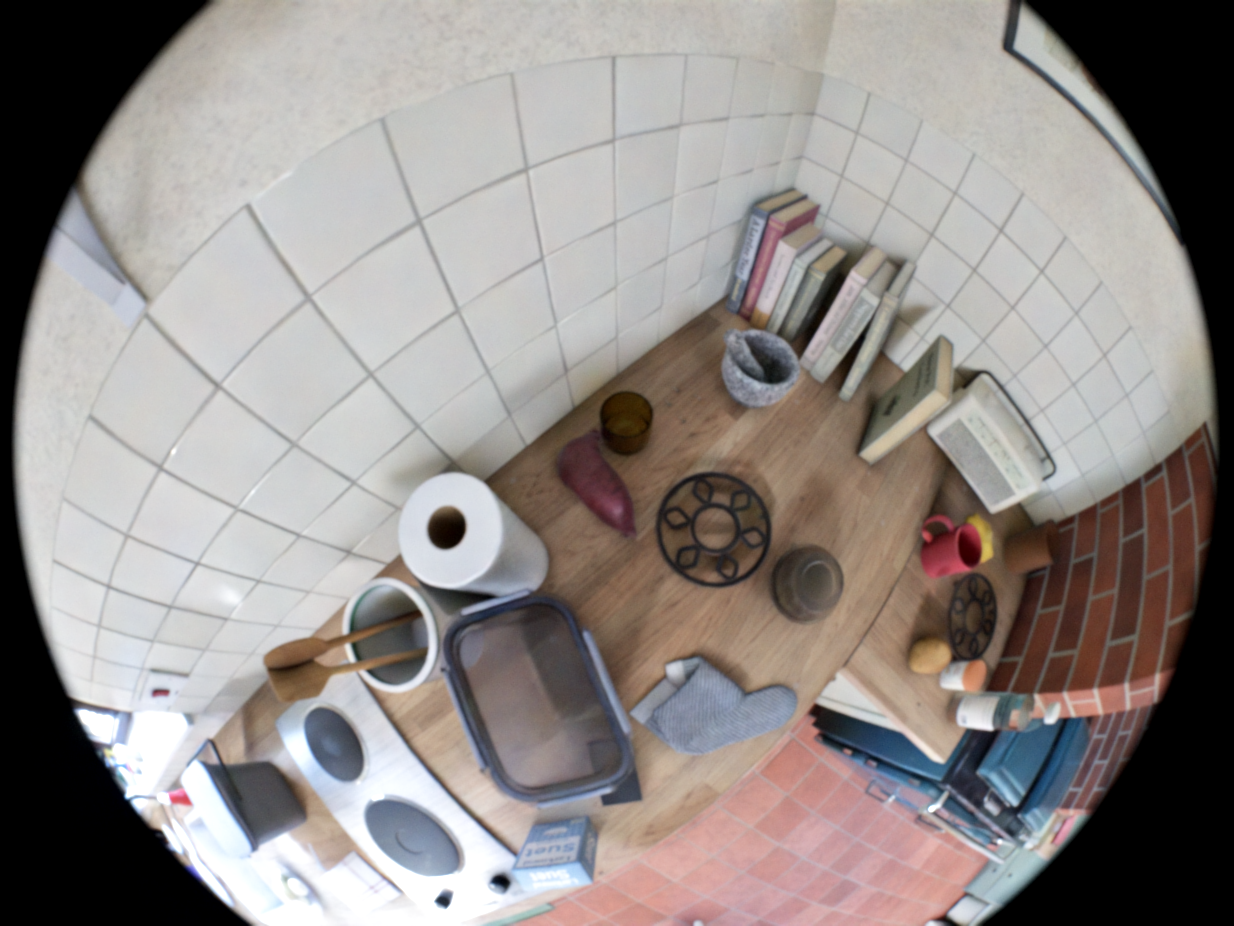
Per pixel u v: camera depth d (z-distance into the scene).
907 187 0.405
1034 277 0.289
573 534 0.535
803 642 0.454
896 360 0.671
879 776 0.555
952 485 0.548
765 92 0.330
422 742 0.386
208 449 0.177
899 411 0.477
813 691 0.418
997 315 0.400
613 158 0.301
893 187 0.428
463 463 0.495
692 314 0.702
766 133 0.407
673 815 0.343
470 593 0.404
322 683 0.238
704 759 0.385
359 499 0.373
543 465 0.583
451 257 0.270
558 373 0.518
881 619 0.456
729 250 0.611
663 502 0.533
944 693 0.376
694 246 0.524
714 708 0.411
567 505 0.555
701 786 0.364
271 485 0.256
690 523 0.519
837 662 0.434
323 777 0.314
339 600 0.456
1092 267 0.163
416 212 0.218
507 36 0.144
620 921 0.612
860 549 0.510
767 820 0.869
